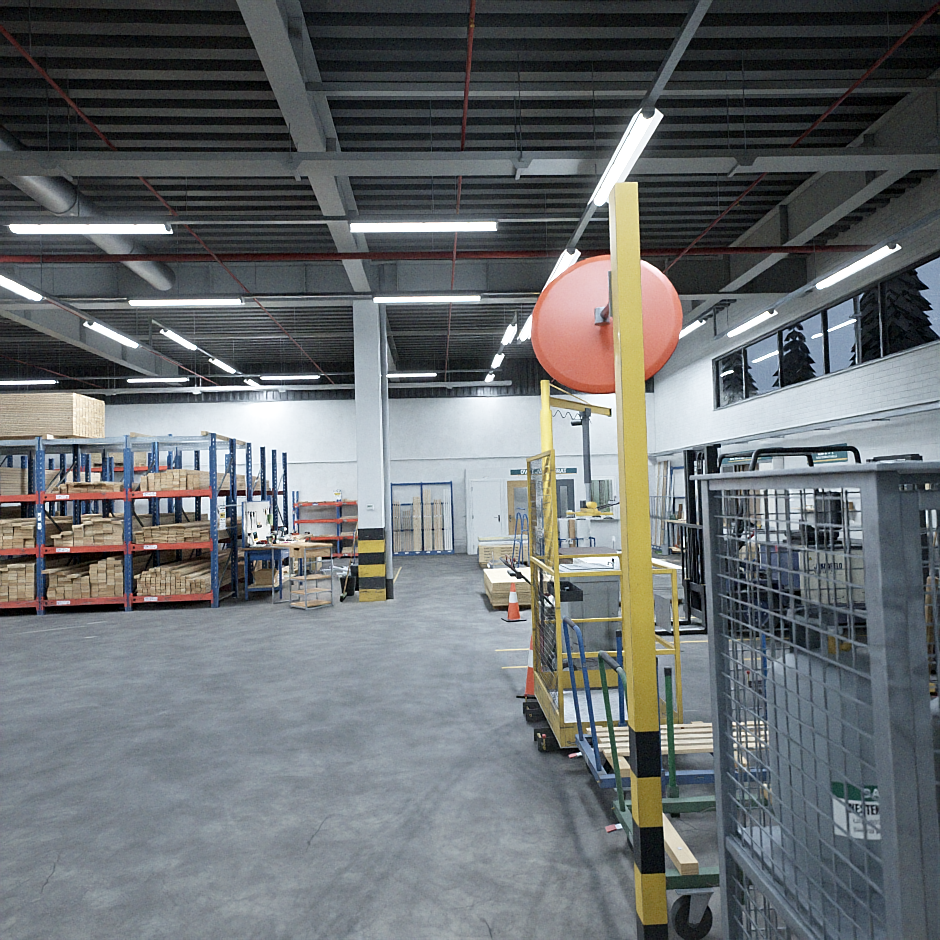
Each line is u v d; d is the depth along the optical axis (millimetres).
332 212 8040
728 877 1749
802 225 9372
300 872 3218
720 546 1762
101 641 8751
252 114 7102
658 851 2220
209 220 6705
